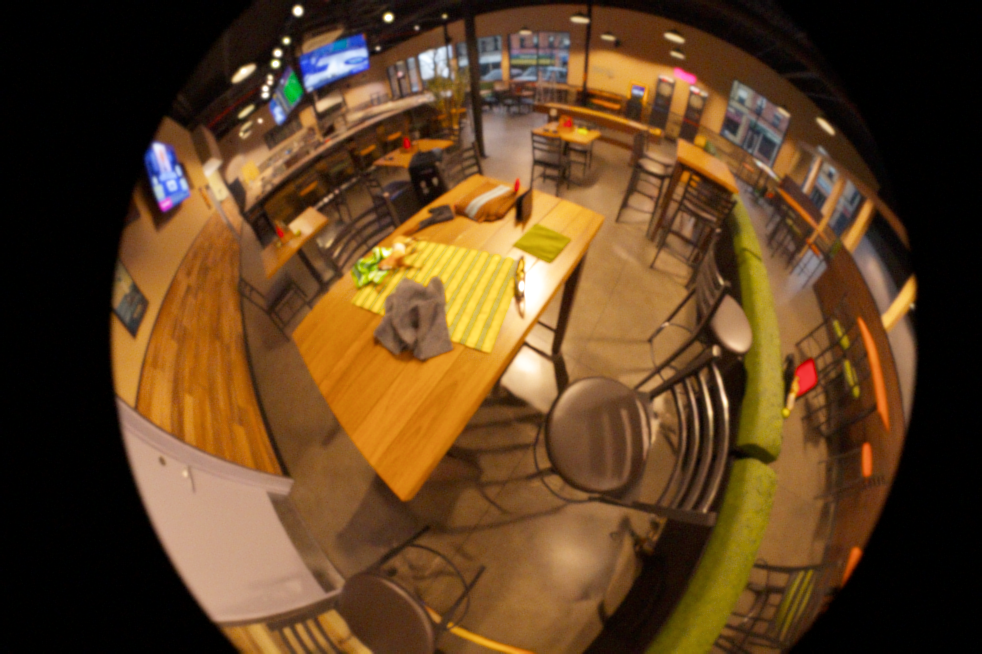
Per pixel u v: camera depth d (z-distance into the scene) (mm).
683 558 683
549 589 925
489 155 3764
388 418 486
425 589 902
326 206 3214
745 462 715
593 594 879
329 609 335
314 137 3858
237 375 1252
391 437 464
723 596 350
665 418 1432
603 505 1183
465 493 1252
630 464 662
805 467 908
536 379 1628
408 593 455
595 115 3279
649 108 5247
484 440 1423
